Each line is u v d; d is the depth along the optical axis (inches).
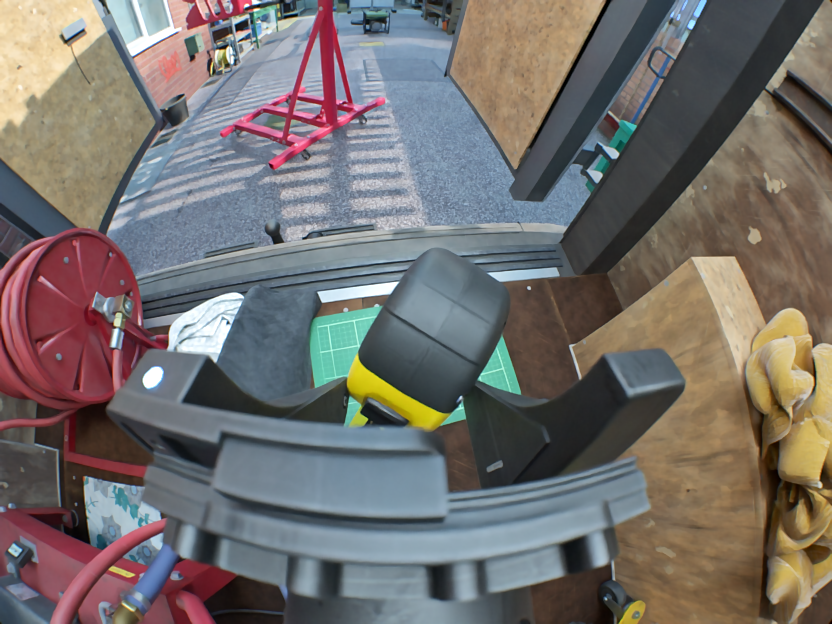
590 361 19.80
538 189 28.64
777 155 6.04
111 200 23.87
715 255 13.19
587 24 12.37
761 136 6.66
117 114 20.05
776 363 5.16
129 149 25.05
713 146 10.28
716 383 8.79
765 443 5.46
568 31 14.47
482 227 30.99
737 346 8.09
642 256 21.08
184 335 16.04
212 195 55.32
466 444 18.43
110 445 13.77
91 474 11.89
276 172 59.37
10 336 5.12
